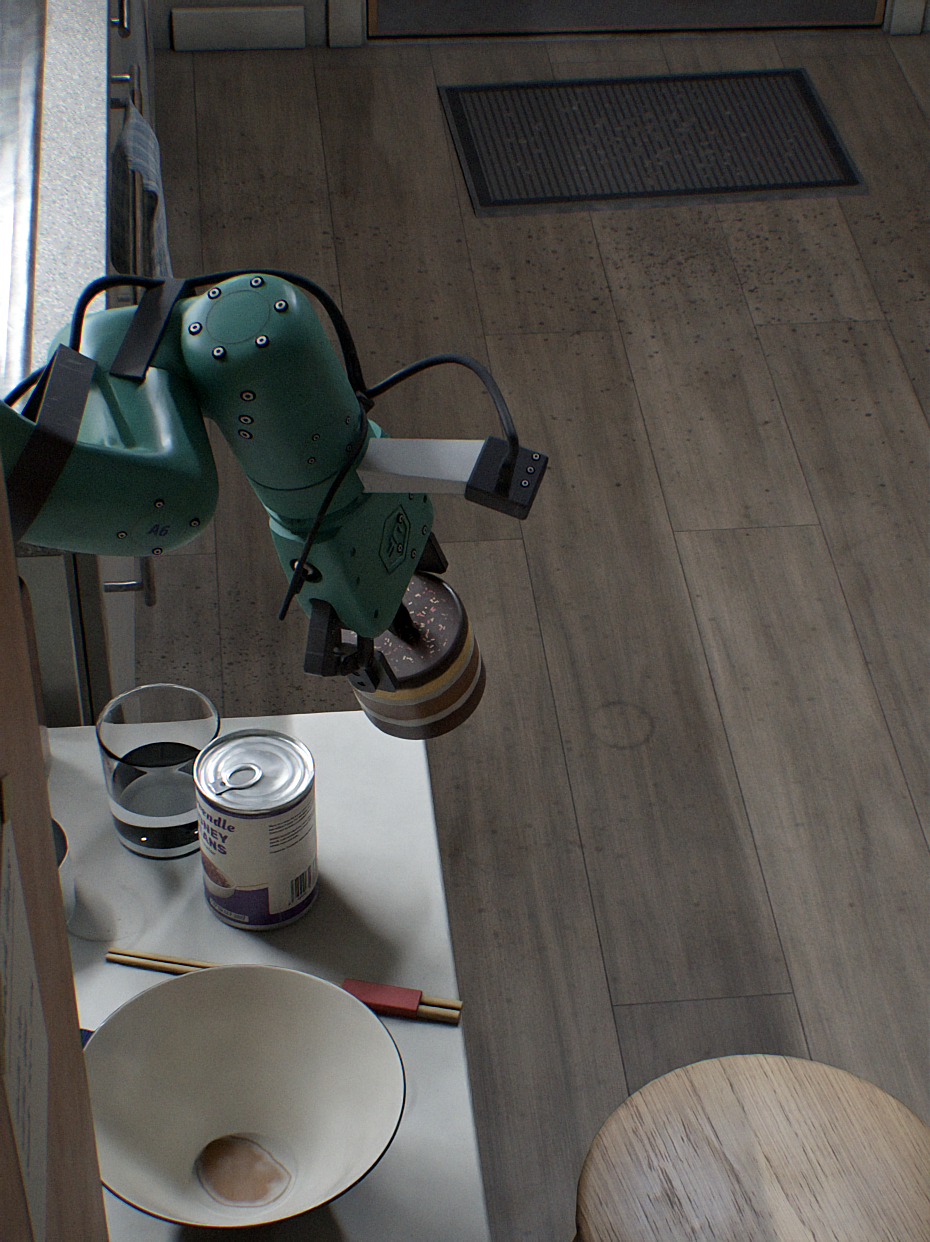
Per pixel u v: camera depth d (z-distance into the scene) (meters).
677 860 2.688
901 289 3.544
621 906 2.635
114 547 1.282
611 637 2.956
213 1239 1.418
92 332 1.306
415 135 3.805
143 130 2.194
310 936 1.591
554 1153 2.392
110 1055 1.420
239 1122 1.464
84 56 2.080
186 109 3.834
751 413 3.305
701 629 2.974
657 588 3.027
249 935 1.590
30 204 1.898
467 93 3.895
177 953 1.576
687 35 4.078
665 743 2.824
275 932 1.593
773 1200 1.815
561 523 3.114
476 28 4.020
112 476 1.242
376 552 1.432
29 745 0.885
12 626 0.846
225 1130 1.462
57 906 0.967
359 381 1.370
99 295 1.817
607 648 2.941
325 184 3.688
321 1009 1.452
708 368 3.378
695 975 2.567
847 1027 2.524
